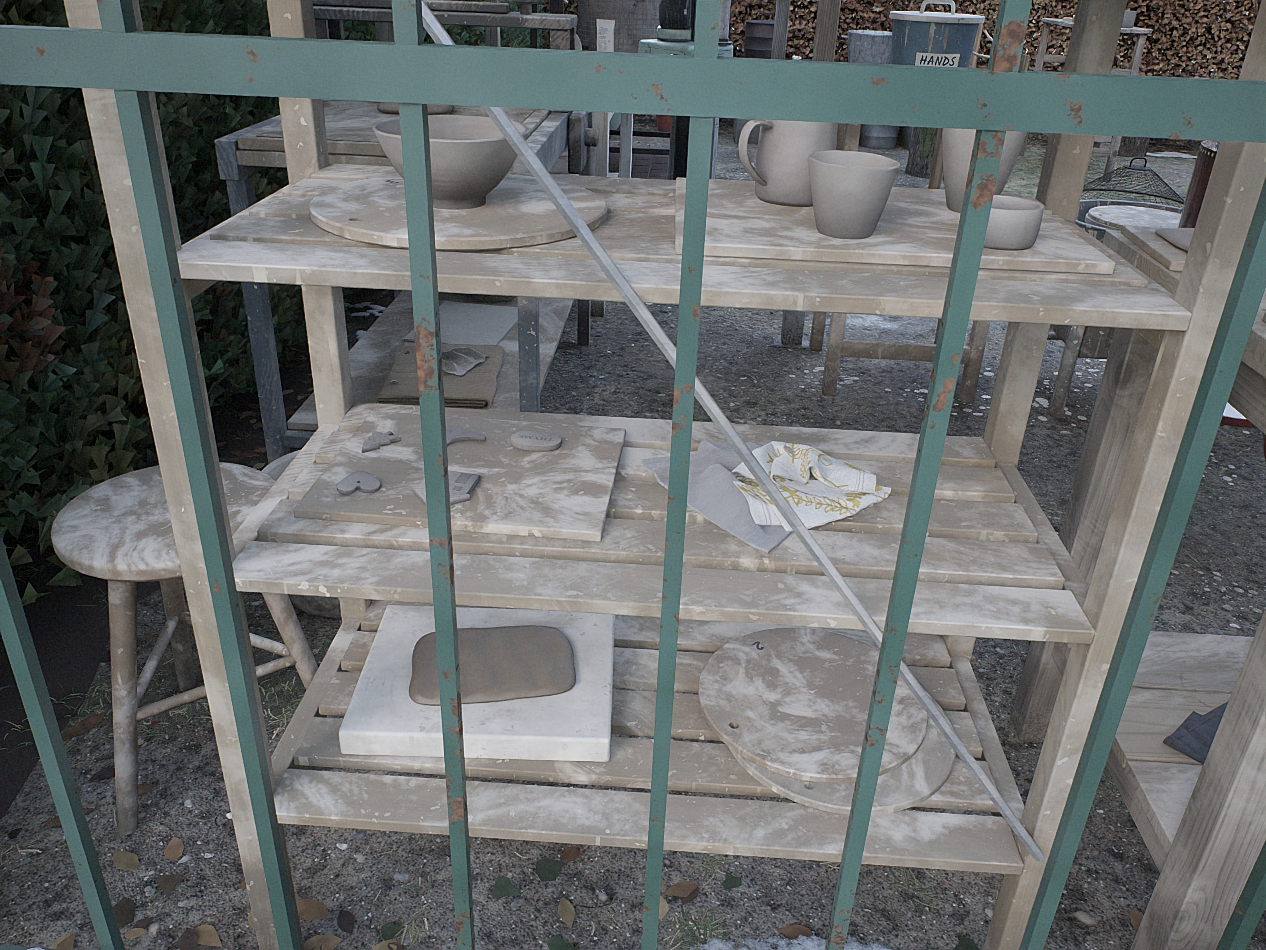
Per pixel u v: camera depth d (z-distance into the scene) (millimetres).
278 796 1172
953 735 1031
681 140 4339
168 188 857
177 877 1423
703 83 593
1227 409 2374
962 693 1383
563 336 3467
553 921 1386
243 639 820
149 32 606
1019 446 1323
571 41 2470
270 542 1062
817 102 594
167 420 924
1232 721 1102
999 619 986
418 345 681
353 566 1027
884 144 7107
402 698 1275
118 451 2026
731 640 1471
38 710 853
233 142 1945
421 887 1428
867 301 835
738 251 921
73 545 1345
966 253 632
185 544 986
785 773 1211
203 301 2367
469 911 940
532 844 1504
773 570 1070
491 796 1184
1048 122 592
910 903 1434
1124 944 1387
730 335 3538
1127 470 927
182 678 1756
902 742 1257
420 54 594
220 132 2498
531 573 1028
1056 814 1086
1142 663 1540
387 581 1005
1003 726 1775
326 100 2446
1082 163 1156
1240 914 894
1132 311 827
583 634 1407
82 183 1890
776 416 2932
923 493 712
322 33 2376
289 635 1552
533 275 852
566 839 1143
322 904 1393
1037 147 7452
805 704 1314
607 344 3413
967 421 2950
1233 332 646
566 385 3081
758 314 3756
